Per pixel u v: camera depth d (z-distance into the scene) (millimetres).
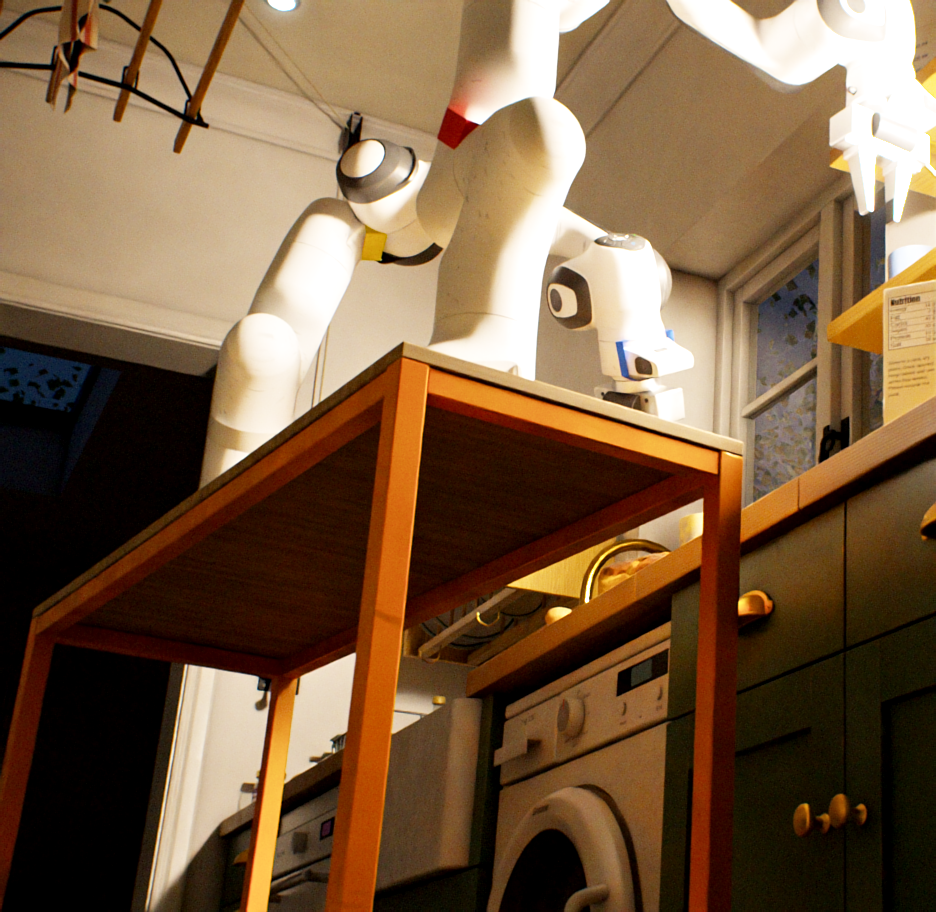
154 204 4526
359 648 1460
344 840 1392
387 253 2603
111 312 4372
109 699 8409
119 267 4434
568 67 4488
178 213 4546
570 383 4354
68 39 2988
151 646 2488
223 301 4523
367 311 4688
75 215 4428
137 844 8266
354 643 2381
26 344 5845
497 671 2543
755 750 1832
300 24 4381
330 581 2203
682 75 4051
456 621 4217
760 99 3617
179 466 6880
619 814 2166
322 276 2503
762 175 3601
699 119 3903
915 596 1588
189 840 4061
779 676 1802
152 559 2054
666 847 1962
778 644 1810
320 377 4572
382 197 2488
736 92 3740
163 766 4182
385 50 4463
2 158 4396
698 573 2004
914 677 1564
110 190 4488
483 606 3905
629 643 2215
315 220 2532
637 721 2140
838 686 1682
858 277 3513
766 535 1864
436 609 2203
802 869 1699
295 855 3506
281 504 1930
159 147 4581
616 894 2040
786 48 2309
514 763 2507
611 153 4401
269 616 2372
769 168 3574
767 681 1825
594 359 4228
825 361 3494
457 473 1810
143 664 8523
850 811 1579
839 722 1668
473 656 4316
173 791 4083
